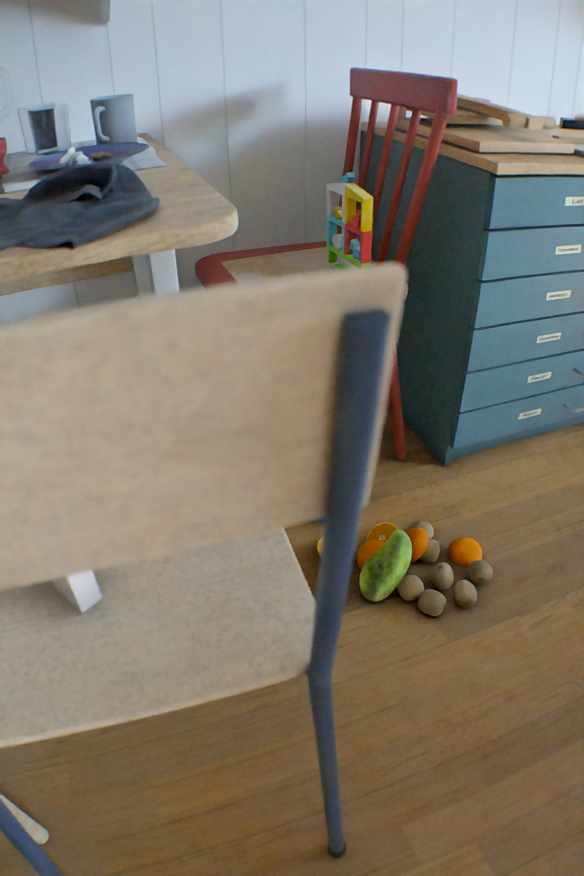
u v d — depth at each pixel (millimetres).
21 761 834
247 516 328
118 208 608
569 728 870
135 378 242
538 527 1244
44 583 574
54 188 681
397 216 1336
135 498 290
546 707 905
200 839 751
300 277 240
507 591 1108
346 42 1251
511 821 756
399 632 1043
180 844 744
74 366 228
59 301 1395
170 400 256
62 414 242
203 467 291
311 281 238
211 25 1135
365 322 248
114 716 460
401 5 1229
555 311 1220
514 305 1169
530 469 1402
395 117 1101
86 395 239
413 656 1001
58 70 1085
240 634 528
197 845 744
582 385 1402
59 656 505
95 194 611
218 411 269
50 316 216
